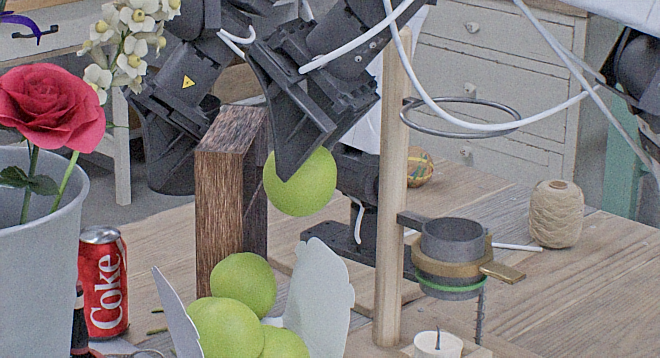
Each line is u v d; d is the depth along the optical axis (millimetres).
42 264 895
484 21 3636
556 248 1601
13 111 792
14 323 895
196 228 1245
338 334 1120
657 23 1003
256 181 1332
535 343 1356
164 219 1714
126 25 957
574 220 1578
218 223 1238
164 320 1424
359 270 1516
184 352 1132
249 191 1304
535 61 3522
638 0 1002
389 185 1263
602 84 1084
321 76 1025
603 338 1363
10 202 1037
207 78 1301
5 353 903
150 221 1707
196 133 1310
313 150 1030
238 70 4727
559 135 3509
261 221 1397
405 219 1262
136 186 4288
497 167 3720
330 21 1026
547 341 1360
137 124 4456
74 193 983
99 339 1375
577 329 1385
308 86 1113
